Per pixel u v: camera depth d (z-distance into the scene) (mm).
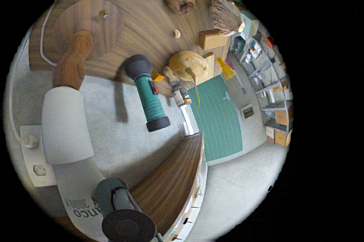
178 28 125
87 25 53
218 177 839
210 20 81
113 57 174
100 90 220
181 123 666
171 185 139
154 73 302
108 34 93
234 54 878
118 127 225
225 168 927
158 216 57
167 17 94
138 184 177
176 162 253
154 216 59
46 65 73
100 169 139
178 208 65
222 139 1063
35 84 60
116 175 159
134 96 332
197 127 1423
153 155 284
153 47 180
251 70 668
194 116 1422
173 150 397
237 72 945
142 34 133
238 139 845
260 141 551
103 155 161
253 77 670
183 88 505
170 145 401
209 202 448
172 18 97
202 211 355
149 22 105
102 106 209
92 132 164
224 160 1135
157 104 179
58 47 57
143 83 189
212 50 205
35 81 59
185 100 486
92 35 71
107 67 198
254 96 726
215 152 1126
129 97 307
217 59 254
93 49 107
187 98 489
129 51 173
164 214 60
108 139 189
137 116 302
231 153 903
